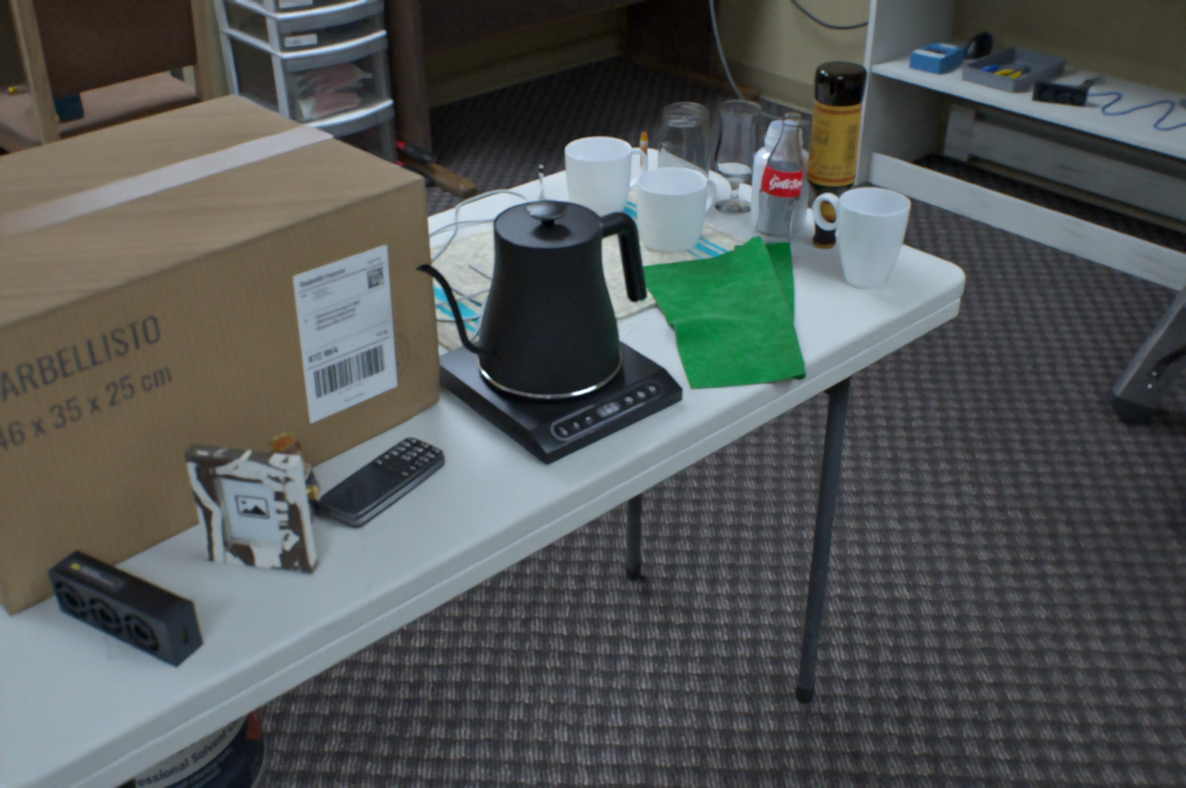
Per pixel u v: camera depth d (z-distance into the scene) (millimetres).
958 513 2301
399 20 3542
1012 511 2304
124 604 951
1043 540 2230
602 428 1206
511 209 1221
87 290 955
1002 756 1808
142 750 922
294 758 1825
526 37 4470
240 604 1016
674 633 2039
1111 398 2521
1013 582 2134
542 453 1174
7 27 3285
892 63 3468
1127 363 2754
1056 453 2462
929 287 1480
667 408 1260
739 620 2063
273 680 984
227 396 1076
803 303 1450
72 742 892
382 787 1777
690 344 1365
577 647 2015
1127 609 2072
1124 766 1789
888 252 1443
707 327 1381
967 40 3637
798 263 1540
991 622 2050
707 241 1590
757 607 2090
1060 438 2506
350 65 3598
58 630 993
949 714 1879
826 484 1684
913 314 1446
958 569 2166
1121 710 1881
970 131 3663
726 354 1339
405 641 2033
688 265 1527
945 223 3407
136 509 1053
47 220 1068
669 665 1977
